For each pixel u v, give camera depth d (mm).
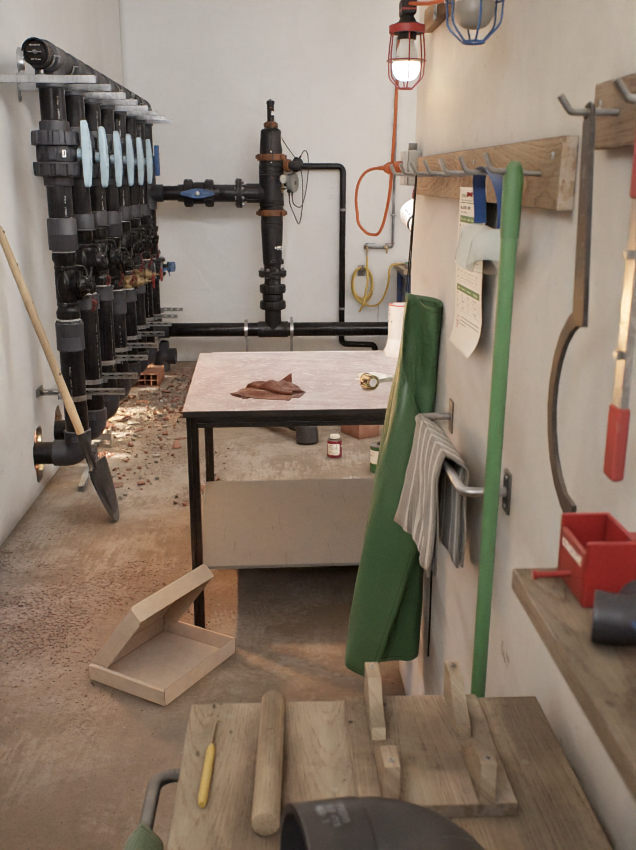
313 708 1202
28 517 4043
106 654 2686
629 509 948
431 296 2142
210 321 7430
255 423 2829
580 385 1096
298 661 2840
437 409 2078
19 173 4061
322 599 3259
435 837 787
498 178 1283
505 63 1435
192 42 6831
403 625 2257
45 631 3021
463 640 1812
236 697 2643
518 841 961
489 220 1553
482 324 1615
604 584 770
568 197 1109
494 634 1550
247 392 2995
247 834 971
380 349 7561
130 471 4679
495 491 1290
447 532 1682
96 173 4335
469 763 1039
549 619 757
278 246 6851
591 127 906
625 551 763
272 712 1139
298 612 3161
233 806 1014
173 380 6788
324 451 5027
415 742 1100
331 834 789
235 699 2633
